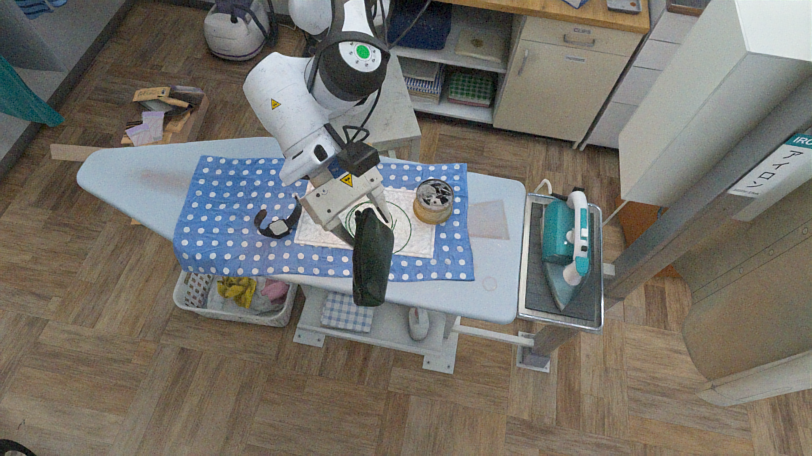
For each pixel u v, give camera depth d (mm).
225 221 1109
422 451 1648
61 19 2275
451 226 1129
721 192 761
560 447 1673
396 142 1432
